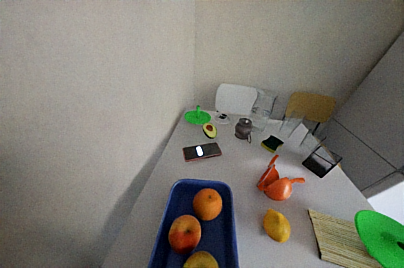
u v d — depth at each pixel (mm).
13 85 136
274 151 554
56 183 186
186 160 470
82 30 194
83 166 223
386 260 254
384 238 282
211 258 235
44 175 171
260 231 331
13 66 134
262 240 317
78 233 230
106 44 236
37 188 166
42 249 180
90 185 241
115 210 319
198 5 798
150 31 368
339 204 412
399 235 293
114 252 272
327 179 485
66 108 187
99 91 235
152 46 388
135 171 384
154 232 306
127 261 264
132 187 380
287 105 1097
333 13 777
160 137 535
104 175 271
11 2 128
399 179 719
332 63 940
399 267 249
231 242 277
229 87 1029
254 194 407
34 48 147
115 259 264
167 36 479
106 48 238
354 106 1004
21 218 155
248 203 383
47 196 178
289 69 985
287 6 772
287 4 767
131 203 385
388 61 834
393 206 879
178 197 367
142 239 293
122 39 272
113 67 258
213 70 1028
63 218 202
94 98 227
